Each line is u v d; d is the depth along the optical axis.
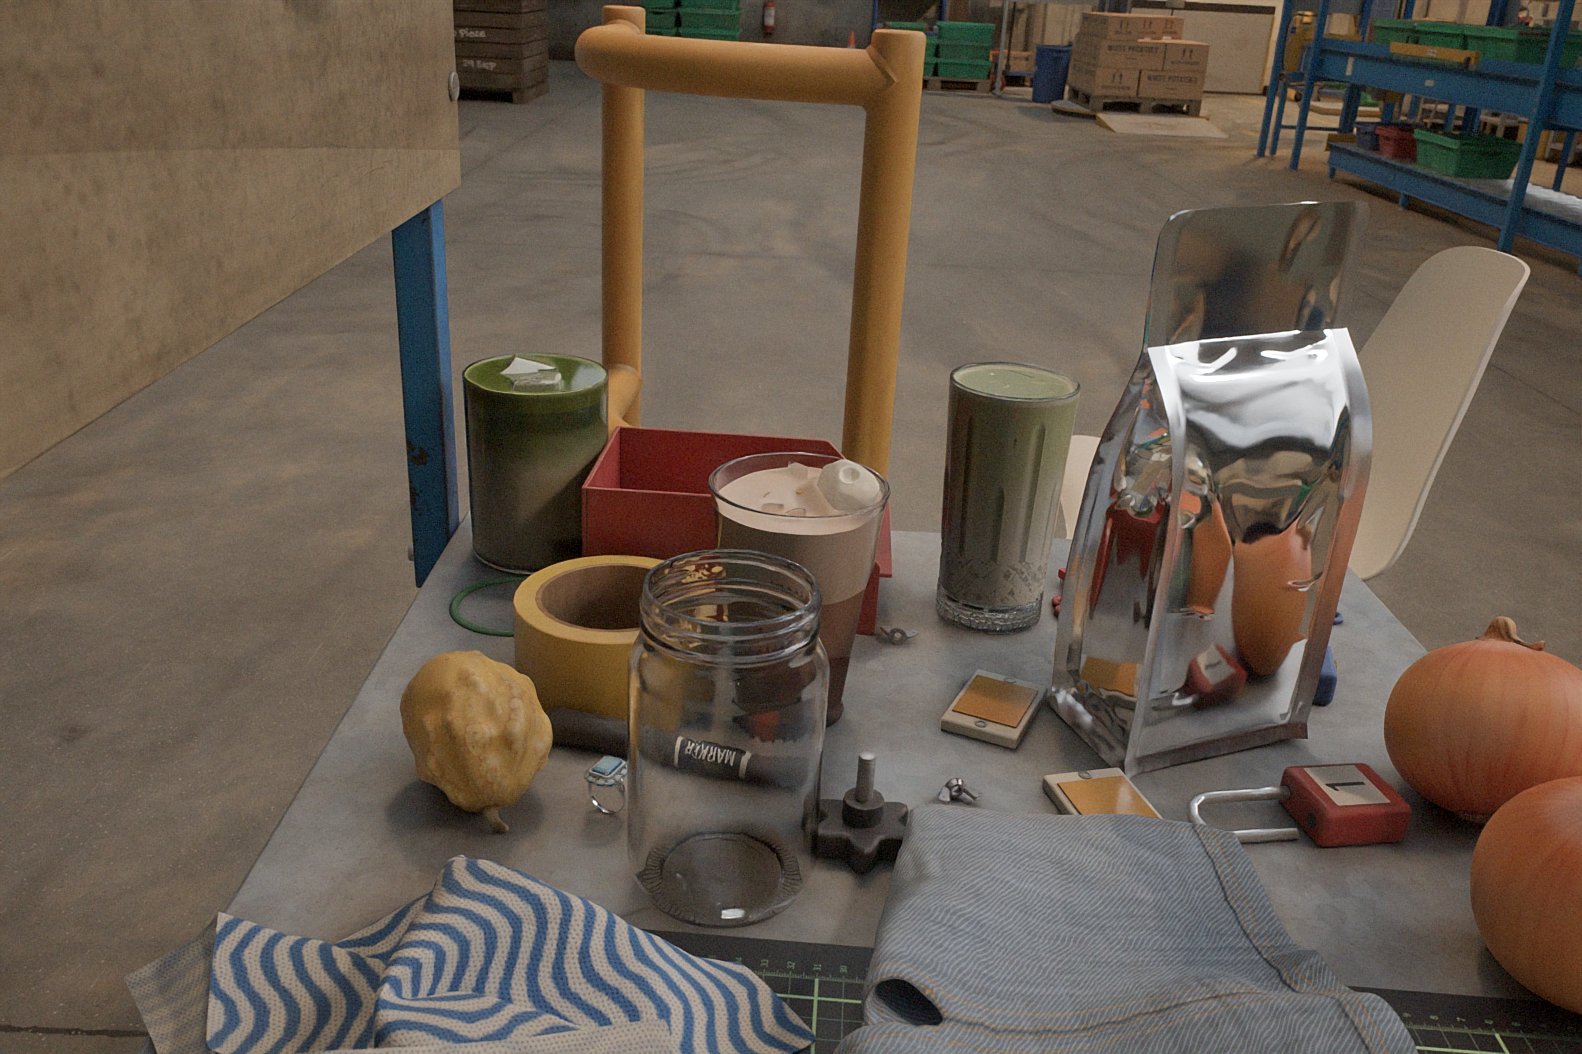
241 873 1.769
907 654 0.741
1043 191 7.877
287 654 2.320
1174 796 0.623
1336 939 0.534
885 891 0.549
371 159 0.628
